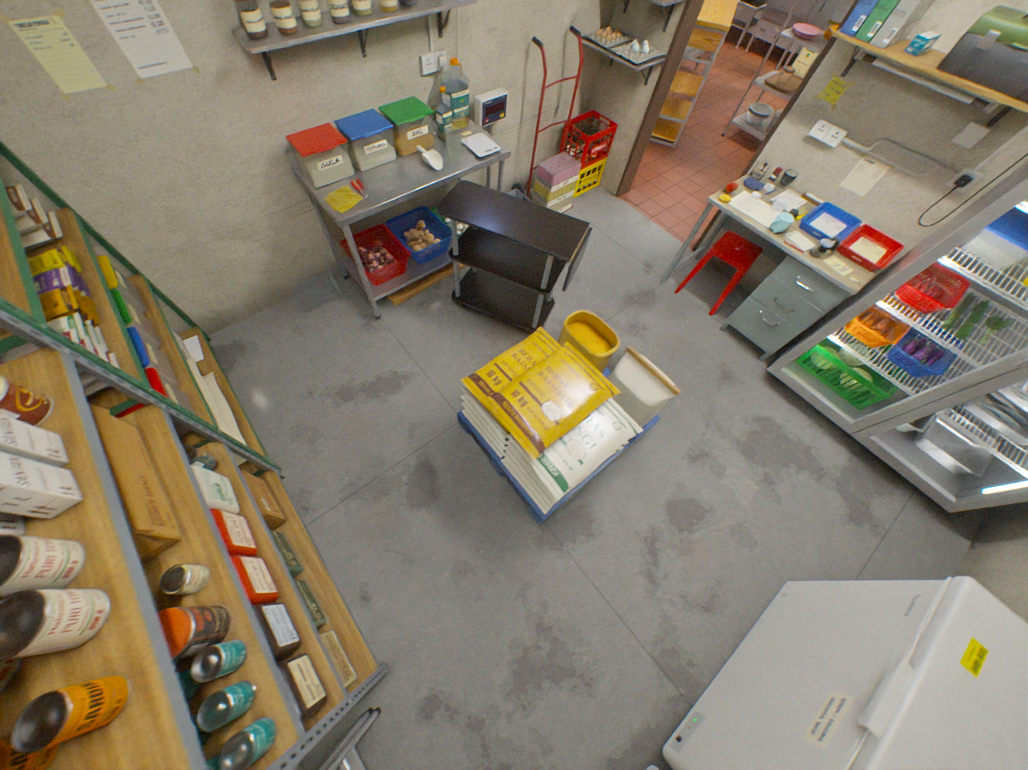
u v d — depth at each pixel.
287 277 2.608
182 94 1.643
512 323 2.568
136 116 1.604
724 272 3.092
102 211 1.755
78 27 1.355
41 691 0.639
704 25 3.149
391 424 2.301
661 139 4.045
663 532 2.075
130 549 0.775
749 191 2.375
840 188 2.251
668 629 1.853
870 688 1.168
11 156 1.456
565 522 2.074
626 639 1.824
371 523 2.021
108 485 0.830
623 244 3.200
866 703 1.139
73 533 0.757
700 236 3.081
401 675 1.713
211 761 0.832
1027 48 1.435
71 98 1.460
